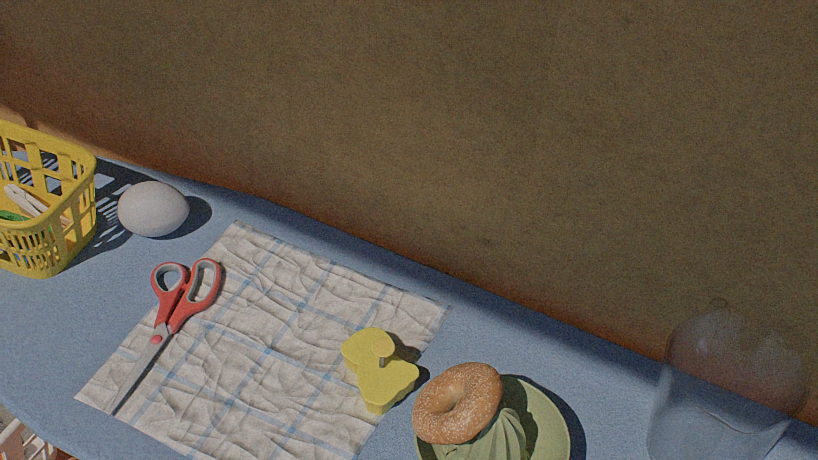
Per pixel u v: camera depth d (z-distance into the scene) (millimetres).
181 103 1149
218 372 960
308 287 1043
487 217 1022
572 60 845
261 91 1067
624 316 1019
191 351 976
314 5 948
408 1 889
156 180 1153
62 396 932
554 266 1021
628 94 839
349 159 1069
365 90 989
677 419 945
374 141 1031
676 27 777
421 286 1053
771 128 794
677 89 813
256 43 1022
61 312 1005
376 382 928
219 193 1142
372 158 1050
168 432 908
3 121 1063
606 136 880
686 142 842
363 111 1010
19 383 941
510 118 920
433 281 1059
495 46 875
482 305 1037
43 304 1012
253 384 951
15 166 1103
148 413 922
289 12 970
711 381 1018
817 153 788
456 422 798
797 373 953
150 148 1239
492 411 804
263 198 1142
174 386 945
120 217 1057
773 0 725
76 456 895
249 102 1088
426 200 1051
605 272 991
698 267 927
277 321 1009
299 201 1161
